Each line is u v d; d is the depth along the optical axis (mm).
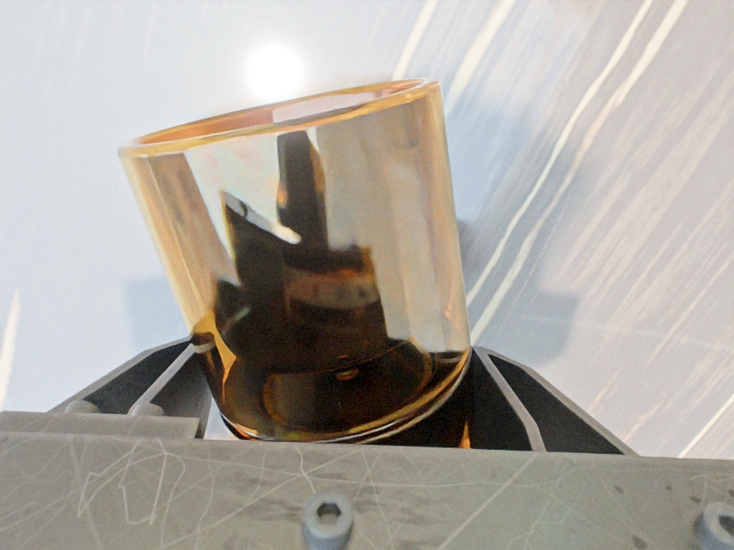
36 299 148
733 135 142
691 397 180
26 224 138
